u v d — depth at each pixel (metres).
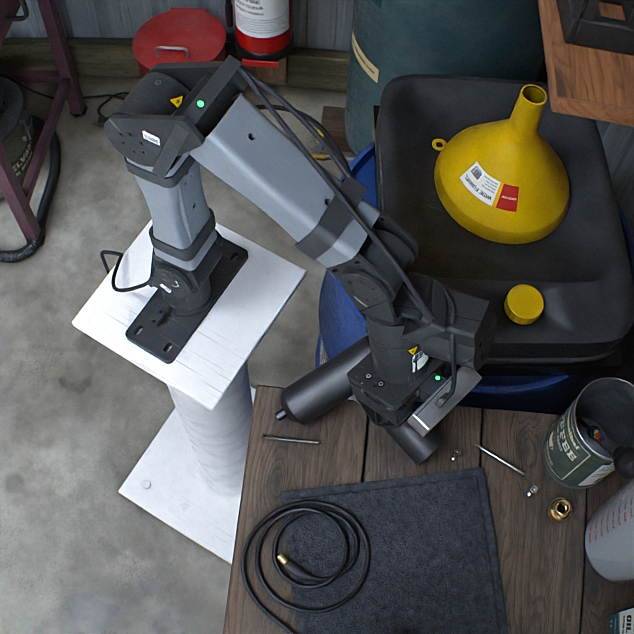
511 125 0.966
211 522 1.796
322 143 0.722
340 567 0.924
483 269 1.025
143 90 0.715
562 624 0.904
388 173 1.069
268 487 0.979
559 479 0.976
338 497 0.971
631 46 0.572
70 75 2.144
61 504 1.815
